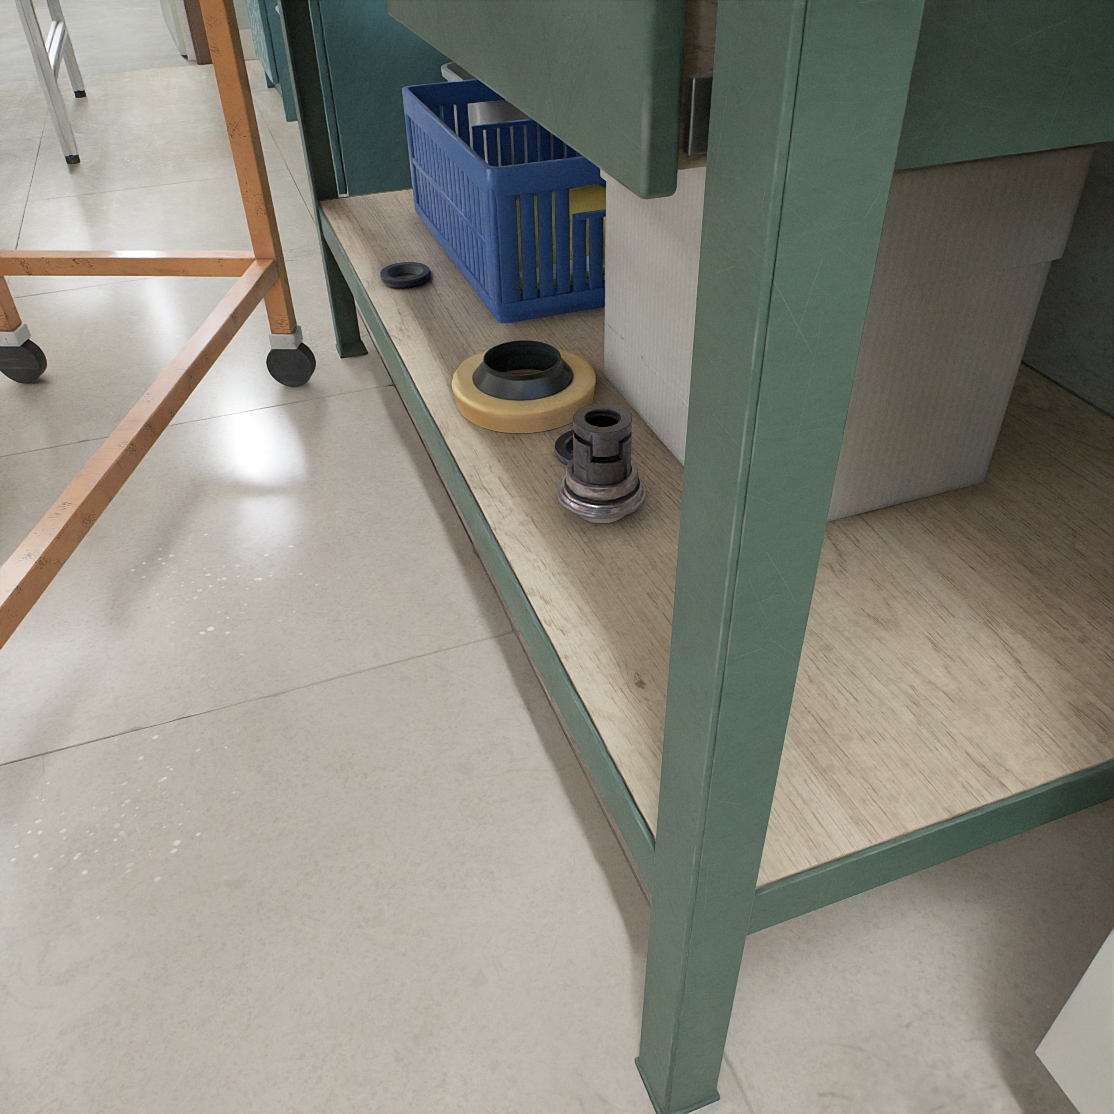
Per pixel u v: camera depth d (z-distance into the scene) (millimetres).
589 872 797
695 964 525
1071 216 669
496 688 965
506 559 747
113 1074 675
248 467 1296
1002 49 311
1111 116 341
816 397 314
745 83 264
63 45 2697
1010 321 713
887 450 748
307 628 1040
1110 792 597
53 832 837
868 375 695
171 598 1083
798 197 268
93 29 3965
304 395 1451
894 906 768
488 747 905
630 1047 685
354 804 856
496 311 1065
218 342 1159
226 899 783
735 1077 668
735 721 404
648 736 599
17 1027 702
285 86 2664
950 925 754
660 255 784
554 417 883
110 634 1038
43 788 875
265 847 822
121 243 1978
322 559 1135
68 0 4610
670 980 546
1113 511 778
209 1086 668
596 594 707
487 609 1059
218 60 1185
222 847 822
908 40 252
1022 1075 664
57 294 1774
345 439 1348
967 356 719
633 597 704
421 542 1158
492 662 994
